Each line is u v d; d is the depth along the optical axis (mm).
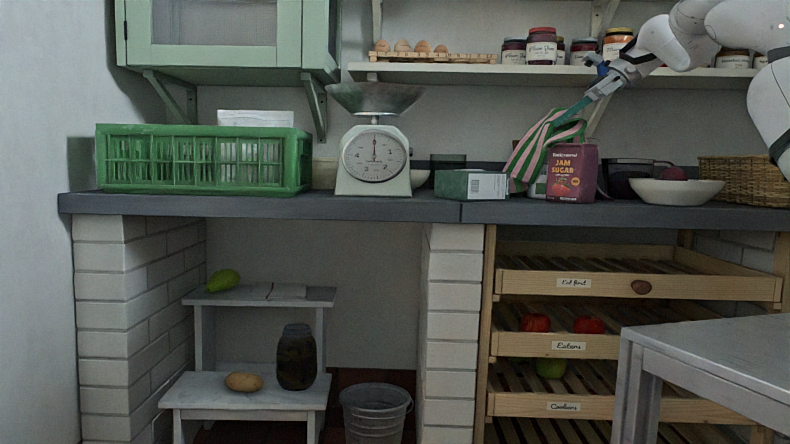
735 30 762
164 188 1181
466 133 1672
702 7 879
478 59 1480
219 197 1158
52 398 1184
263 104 1680
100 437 1285
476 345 1226
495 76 1464
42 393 1150
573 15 1616
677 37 1014
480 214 1144
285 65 1320
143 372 1337
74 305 1250
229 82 1590
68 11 1189
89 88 1278
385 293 1748
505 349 1245
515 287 1224
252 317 1774
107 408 1274
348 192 1254
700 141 1653
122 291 1235
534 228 1704
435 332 1225
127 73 1451
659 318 1544
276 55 1318
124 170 1183
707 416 1251
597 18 1591
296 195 1258
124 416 1279
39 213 1118
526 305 1695
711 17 798
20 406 1083
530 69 1399
